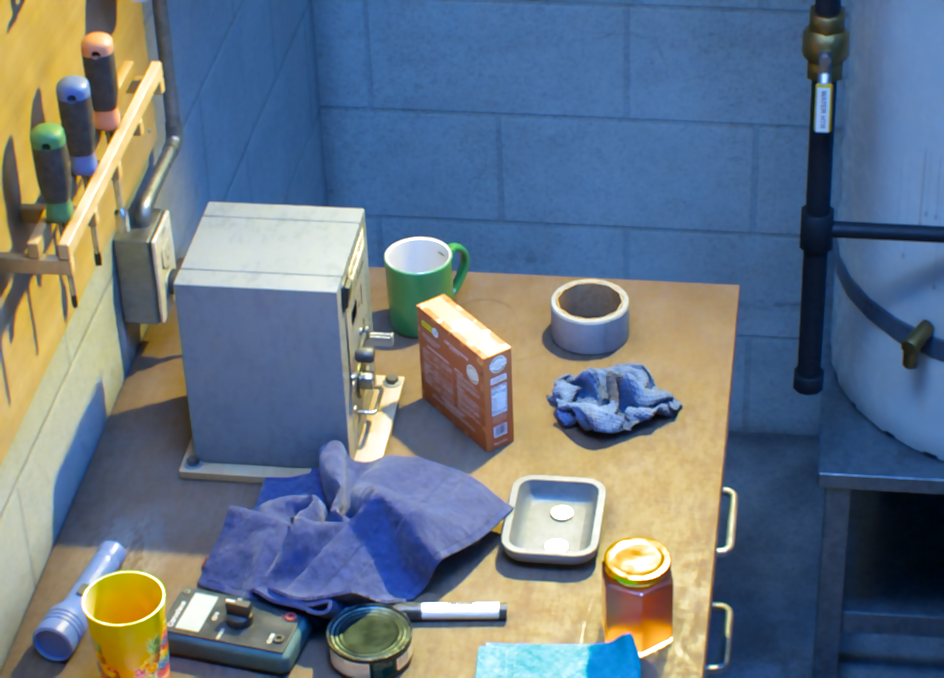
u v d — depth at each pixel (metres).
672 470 2.667
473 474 2.674
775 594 3.811
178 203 3.051
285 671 2.410
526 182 3.924
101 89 2.414
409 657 2.419
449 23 3.777
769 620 3.762
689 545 2.561
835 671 3.582
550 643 2.444
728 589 3.825
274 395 2.620
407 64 3.830
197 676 2.421
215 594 2.476
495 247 4.005
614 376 2.742
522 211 3.957
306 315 2.553
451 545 2.506
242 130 3.373
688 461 2.679
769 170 3.847
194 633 2.428
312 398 2.615
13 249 2.358
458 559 2.556
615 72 3.785
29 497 2.512
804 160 3.827
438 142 3.904
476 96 3.845
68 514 2.640
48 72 2.435
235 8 3.292
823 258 3.123
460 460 2.695
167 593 2.527
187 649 2.432
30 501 2.516
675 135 3.835
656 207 3.916
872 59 3.172
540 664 2.407
